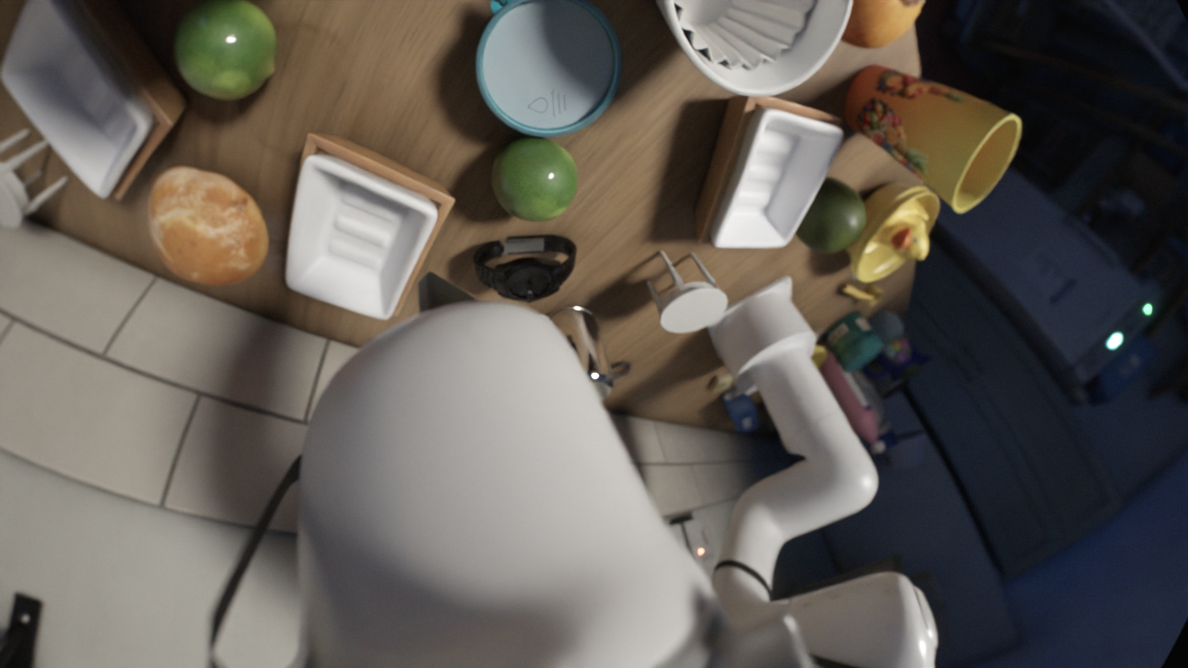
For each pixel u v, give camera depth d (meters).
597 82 0.159
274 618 0.133
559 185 0.180
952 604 0.569
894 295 0.498
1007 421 0.725
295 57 0.120
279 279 0.230
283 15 0.101
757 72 0.131
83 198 0.098
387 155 0.185
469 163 0.205
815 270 0.376
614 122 0.202
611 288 0.330
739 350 0.380
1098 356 0.405
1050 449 0.540
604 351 0.312
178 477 0.133
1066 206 0.564
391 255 0.217
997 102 0.918
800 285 0.396
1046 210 0.633
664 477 0.565
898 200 0.245
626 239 0.285
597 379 0.284
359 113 0.159
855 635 0.105
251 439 0.192
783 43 0.124
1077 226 0.508
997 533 0.608
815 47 0.114
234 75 0.088
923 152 0.145
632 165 0.230
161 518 0.112
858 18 0.110
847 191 0.219
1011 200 0.777
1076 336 0.496
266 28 0.089
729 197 0.212
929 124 0.133
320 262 0.204
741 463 0.857
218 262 0.150
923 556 0.741
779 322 0.353
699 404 0.658
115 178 0.084
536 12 0.125
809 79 0.185
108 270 0.135
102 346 0.117
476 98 0.172
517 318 0.052
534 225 0.256
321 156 0.137
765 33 0.130
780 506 0.291
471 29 0.141
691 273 0.336
